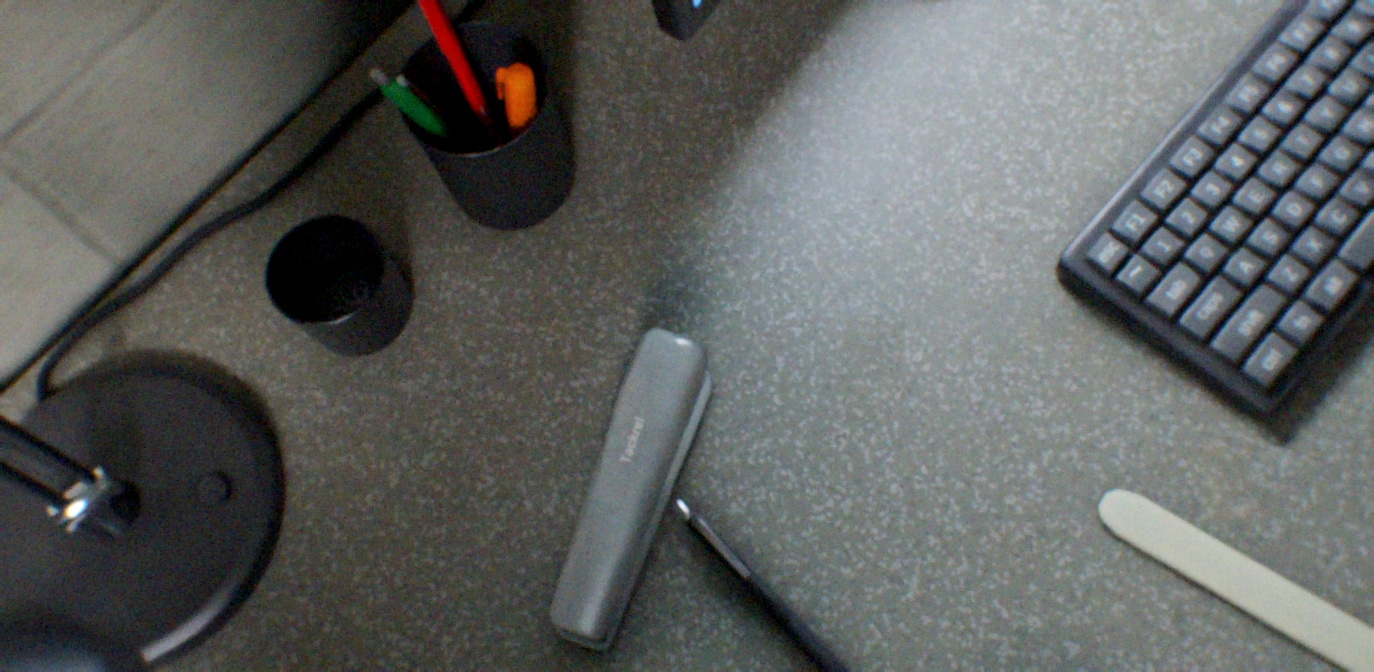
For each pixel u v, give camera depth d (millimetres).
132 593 665
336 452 704
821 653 628
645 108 766
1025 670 627
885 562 653
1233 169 688
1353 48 712
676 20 632
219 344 735
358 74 795
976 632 636
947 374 686
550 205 731
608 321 717
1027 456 666
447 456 697
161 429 697
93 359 739
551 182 714
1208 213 687
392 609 669
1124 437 665
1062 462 663
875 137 744
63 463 631
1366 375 665
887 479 668
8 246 758
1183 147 695
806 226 727
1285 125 696
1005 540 651
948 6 771
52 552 677
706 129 757
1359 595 626
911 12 772
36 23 682
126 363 736
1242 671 618
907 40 766
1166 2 757
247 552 670
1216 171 693
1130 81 741
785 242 725
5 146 714
